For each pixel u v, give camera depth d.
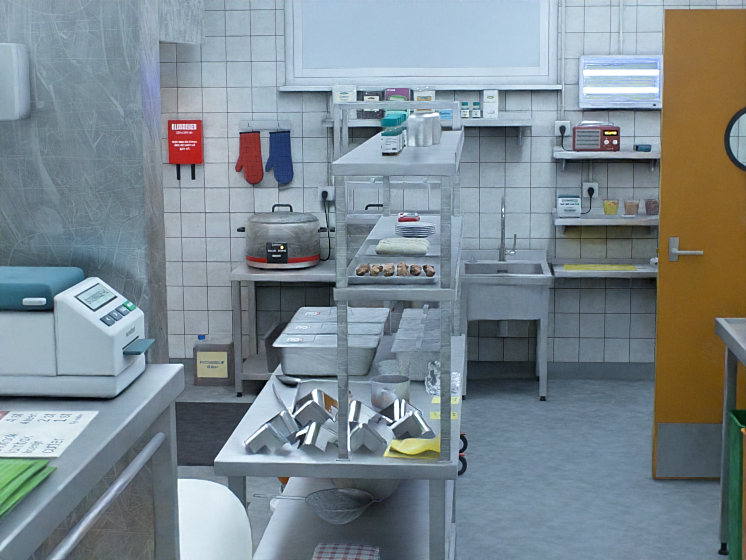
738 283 5.762
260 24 7.719
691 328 5.811
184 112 7.840
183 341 8.064
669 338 5.826
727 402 4.914
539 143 7.693
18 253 1.496
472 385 7.745
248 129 7.809
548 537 5.224
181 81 7.812
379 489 4.024
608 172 7.686
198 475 6.064
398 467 3.196
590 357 7.868
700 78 5.638
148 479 1.526
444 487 3.210
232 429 6.820
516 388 7.663
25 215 1.488
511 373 7.917
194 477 6.034
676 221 5.743
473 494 5.762
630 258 7.754
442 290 3.128
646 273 7.460
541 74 7.658
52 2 1.447
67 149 1.472
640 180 7.678
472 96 7.682
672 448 5.903
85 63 1.455
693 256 5.760
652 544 5.133
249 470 3.229
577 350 7.867
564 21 7.555
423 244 3.681
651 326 7.807
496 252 7.788
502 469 6.118
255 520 5.451
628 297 7.792
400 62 7.724
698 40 5.613
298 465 3.216
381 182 6.149
